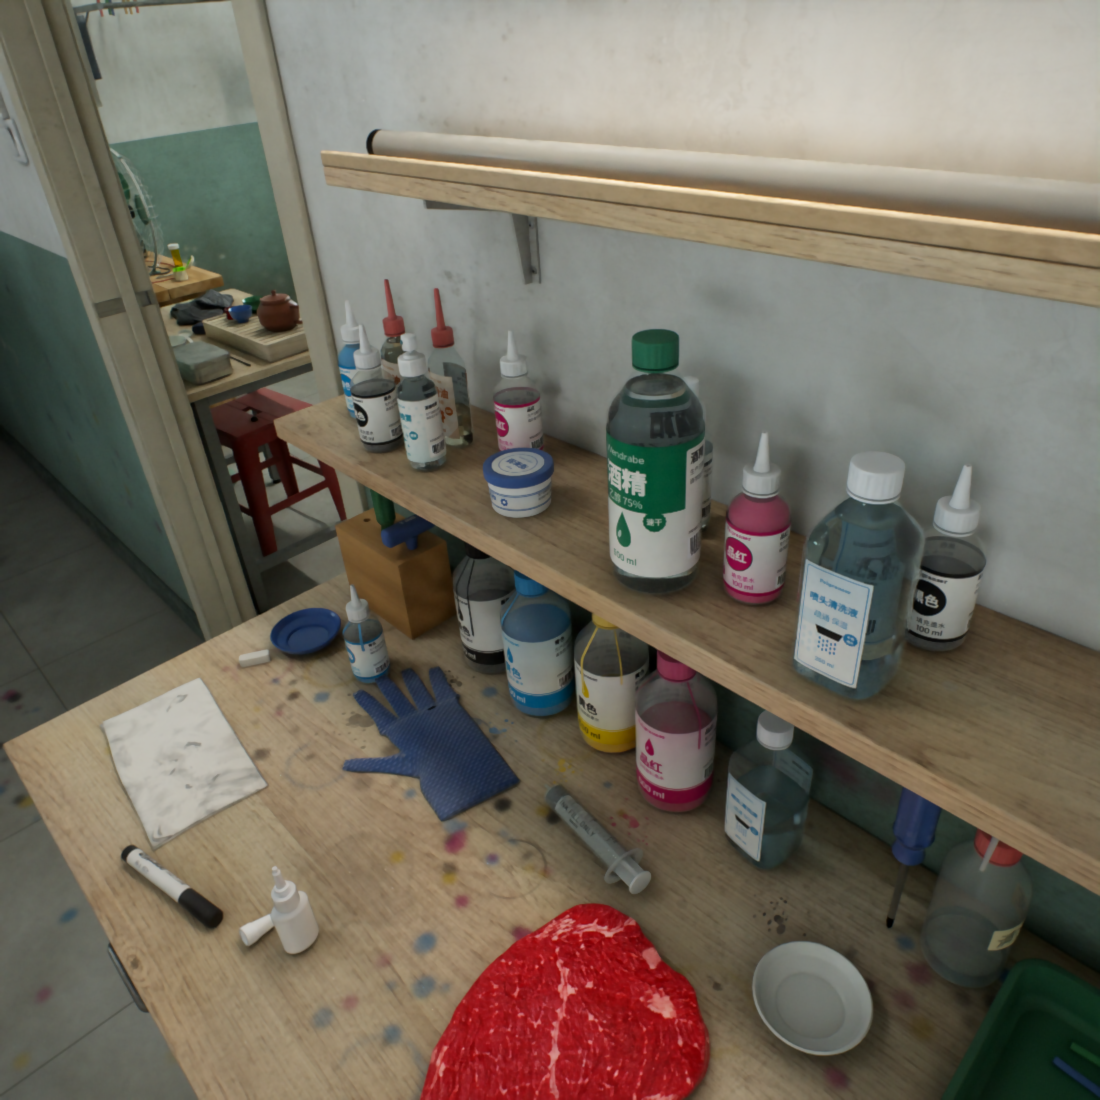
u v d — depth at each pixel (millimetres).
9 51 1603
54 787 882
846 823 781
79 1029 1522
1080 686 521
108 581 2784
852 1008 632
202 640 2481
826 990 649
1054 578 548
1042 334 492
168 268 3461
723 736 872
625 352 746
